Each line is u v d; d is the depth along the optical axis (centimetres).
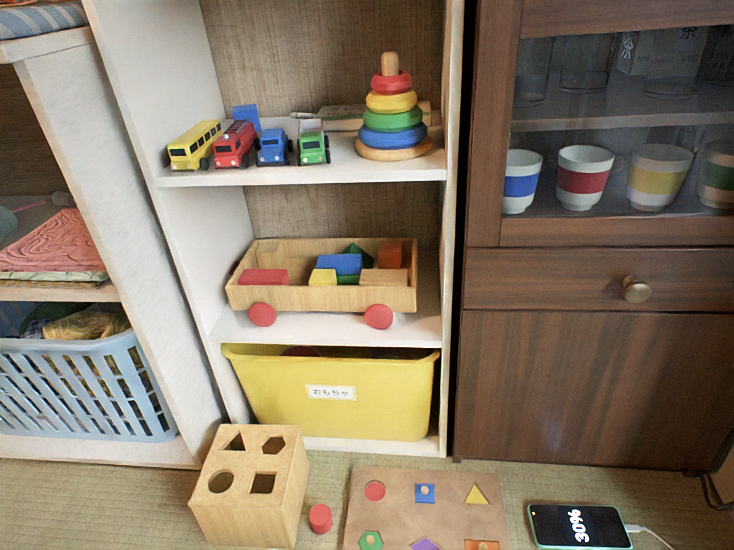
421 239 94.6
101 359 74.1
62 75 52.3
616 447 77.2
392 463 88.7
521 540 75.4
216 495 72.4
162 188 64.6
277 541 75.7
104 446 90.6
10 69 85.5
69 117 53.3
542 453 80.3
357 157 62.9
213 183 61.9
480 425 78.2
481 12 44.9
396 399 82.5
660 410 71.3
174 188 67.7
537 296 62.3
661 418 72.2
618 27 44.2
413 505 80.3
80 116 55.0
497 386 72.6
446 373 76.2
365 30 74.5
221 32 77.2
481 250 59.5
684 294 59.5
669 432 73.7
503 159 52.6
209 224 78.6
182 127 69.9
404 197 89.9
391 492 82.6
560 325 64.6
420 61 76.1
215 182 61.8
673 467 78.3
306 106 82.4
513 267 60.3
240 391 91.9
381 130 60.2
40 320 93.9
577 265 59.0
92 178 57.0
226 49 78.6
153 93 62.5
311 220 95.2
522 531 76.5
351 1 72.5
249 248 87.5
